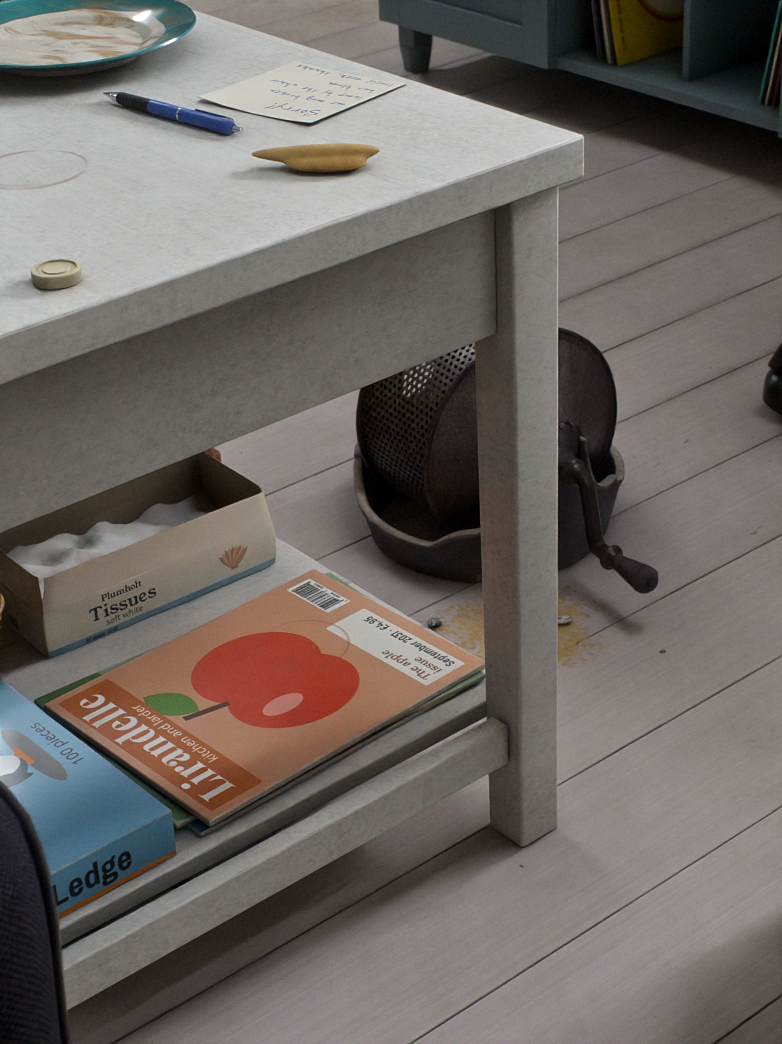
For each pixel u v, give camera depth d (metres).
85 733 1.529
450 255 1.327
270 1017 1.446
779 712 1.742
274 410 1.276
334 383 1.301
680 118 3.114
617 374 2.338
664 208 2.788
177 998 1.467
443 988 1.463
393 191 1.252
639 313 2.485
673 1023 1.423
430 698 1.555
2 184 1.295
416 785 1.499
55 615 1.633
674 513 2.050
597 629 1.869
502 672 1.529
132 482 1.771
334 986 1.470
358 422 1.979
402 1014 1.442
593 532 1.880
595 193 2.851
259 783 1.464
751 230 2.703
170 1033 1.436
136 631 1.679
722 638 1.846
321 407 2.298
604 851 1.590
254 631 1.642
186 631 1.675
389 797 1.483
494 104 3.215
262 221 1.218
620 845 1.595
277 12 3.737
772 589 1.915
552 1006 1.442
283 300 1.248
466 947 1.500
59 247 1.196
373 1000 1.456
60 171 1.312
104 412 1.189
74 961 1.336
